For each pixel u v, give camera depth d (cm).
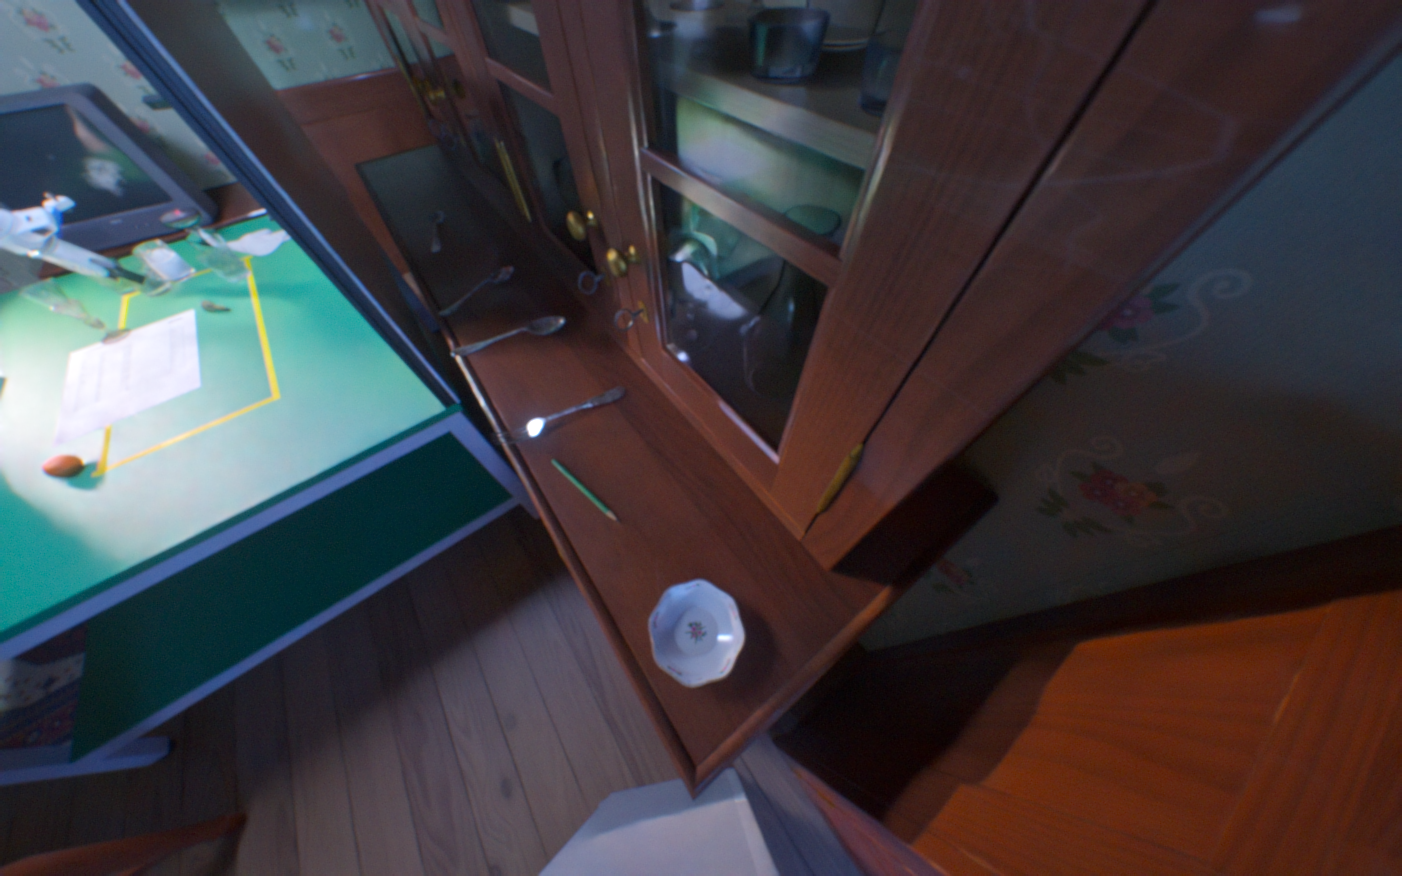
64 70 152.6
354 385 98.6
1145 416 35.3
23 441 92.4
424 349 91.3
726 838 58.9
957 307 18.3
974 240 16.3
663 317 48.2
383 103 195.0
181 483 84.0
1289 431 29.0
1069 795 27.9
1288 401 28.3
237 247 136.3
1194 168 11.0
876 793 45.3
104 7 39.3
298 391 98.2
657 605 42.1
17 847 104.4
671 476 53.4
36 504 82.4
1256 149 10.1
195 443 90.0
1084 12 11.2
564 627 129.7
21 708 122.1
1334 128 22.1
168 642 109.9
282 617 112.5
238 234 145.3
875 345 23.3
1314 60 9.0
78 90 133.1
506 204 85.3
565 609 132.8
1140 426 36.0
